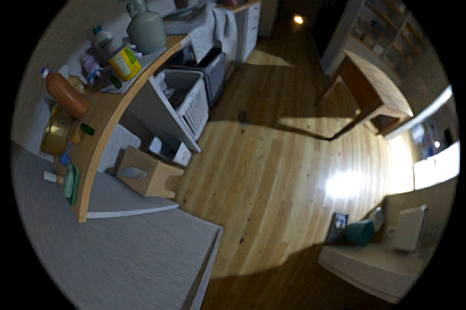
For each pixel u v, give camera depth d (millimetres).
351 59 550
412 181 914
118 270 122
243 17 818
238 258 810
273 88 1356
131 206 446
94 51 255
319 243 825
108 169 643
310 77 1478
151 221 498
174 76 822
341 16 699
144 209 504
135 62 252
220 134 1153
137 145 914
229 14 504
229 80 1383
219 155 1091
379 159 1091
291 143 1136
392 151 1139
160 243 356
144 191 580
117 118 257
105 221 260
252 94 1314
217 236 680
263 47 1698
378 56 677
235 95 1304
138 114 699
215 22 463
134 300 70
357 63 530
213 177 1030
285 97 1316
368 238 610
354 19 507
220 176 1034
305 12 2184
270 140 1141
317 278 679
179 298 139
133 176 535
